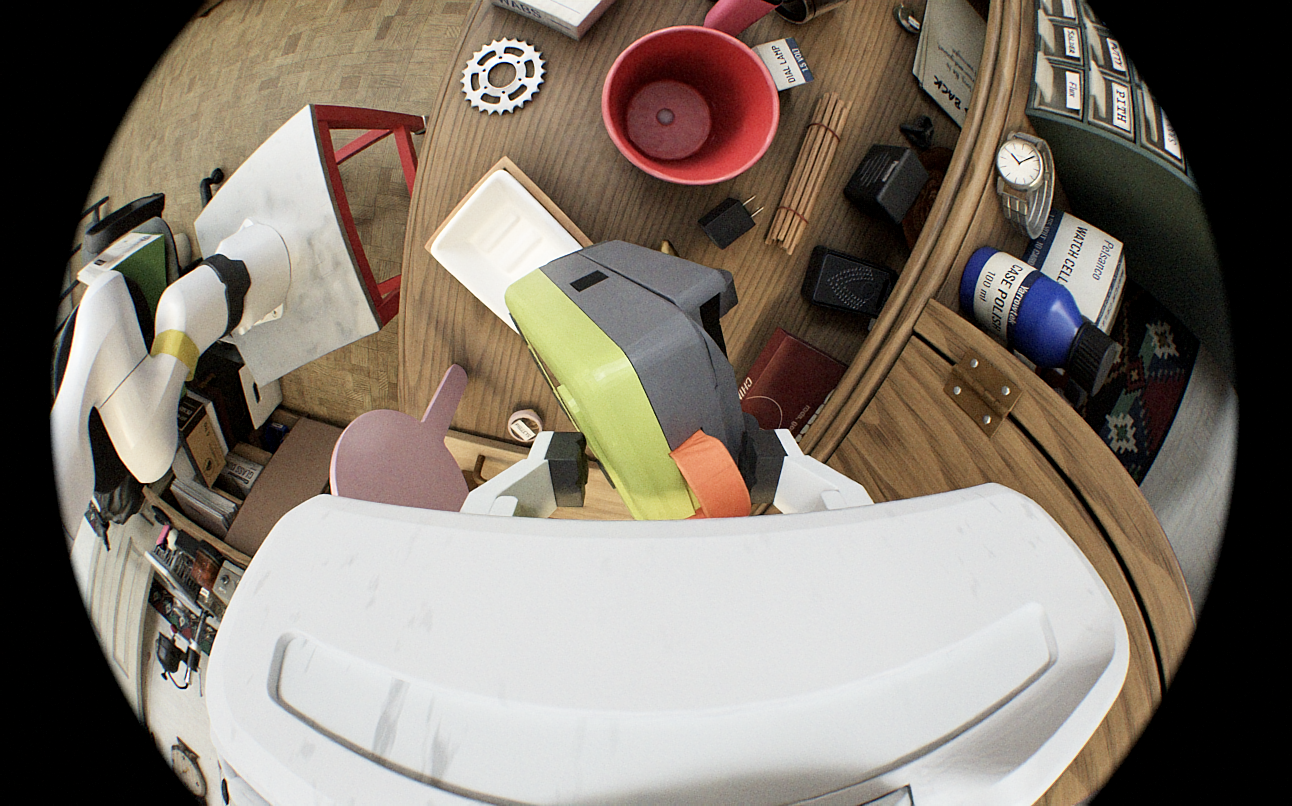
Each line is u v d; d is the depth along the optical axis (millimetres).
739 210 274
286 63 357
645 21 190
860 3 163
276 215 314
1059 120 62
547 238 274
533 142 244
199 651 310
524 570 57
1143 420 105
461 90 202
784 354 316
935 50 177
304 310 412
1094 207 87
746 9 140
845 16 177
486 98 214
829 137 236
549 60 203
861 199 266
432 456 260
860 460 192
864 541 60
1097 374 74
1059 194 115
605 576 57
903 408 169
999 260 127
